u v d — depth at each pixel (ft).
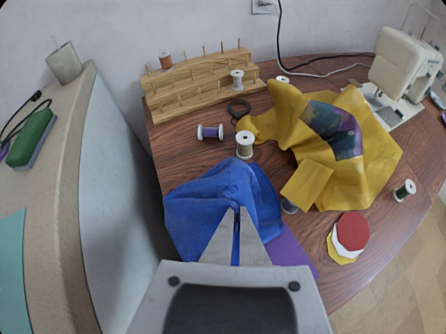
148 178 1.713
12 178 0.484
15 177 0.485
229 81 1.360
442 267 1.976
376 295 2.223
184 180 1.025
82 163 0.646
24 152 0.453
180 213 0.786
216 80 1.307
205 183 0.767
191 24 1.176
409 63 0.693
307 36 1.604
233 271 0.287
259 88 1.365
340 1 1.244
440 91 2.166
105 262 0.541
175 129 1.230
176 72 1.248
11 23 0.388
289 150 1.082
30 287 0.270
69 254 0.381
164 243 1.354
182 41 1.274
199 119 1.261
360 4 1.281
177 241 0.845
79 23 0.765
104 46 1.014
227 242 0.461
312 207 0.893
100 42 0.971
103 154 0.892
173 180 1.029
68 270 0.345
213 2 1.070
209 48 1.421
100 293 0.422
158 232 1.336
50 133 0.589
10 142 0.637
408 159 0.983
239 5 1.151
